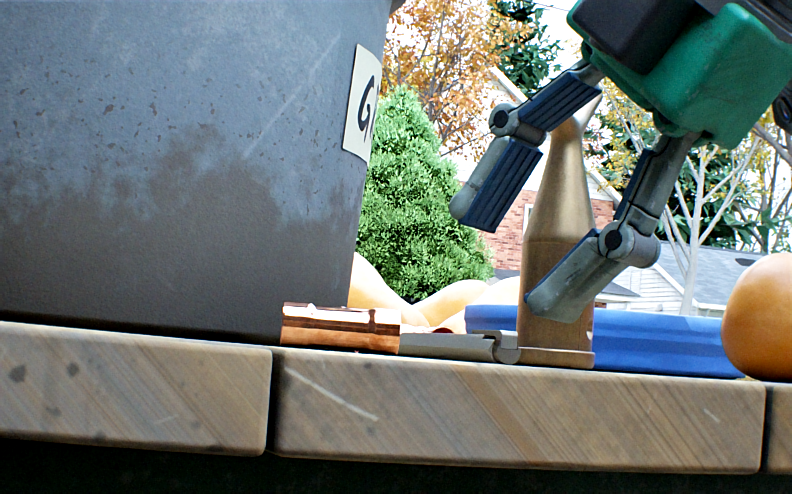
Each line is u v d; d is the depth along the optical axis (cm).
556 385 47.7
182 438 42.2
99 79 48.0
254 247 50.5
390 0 58.9
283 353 44.5
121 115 48.1
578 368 62.1
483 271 1032.8
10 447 57.0
